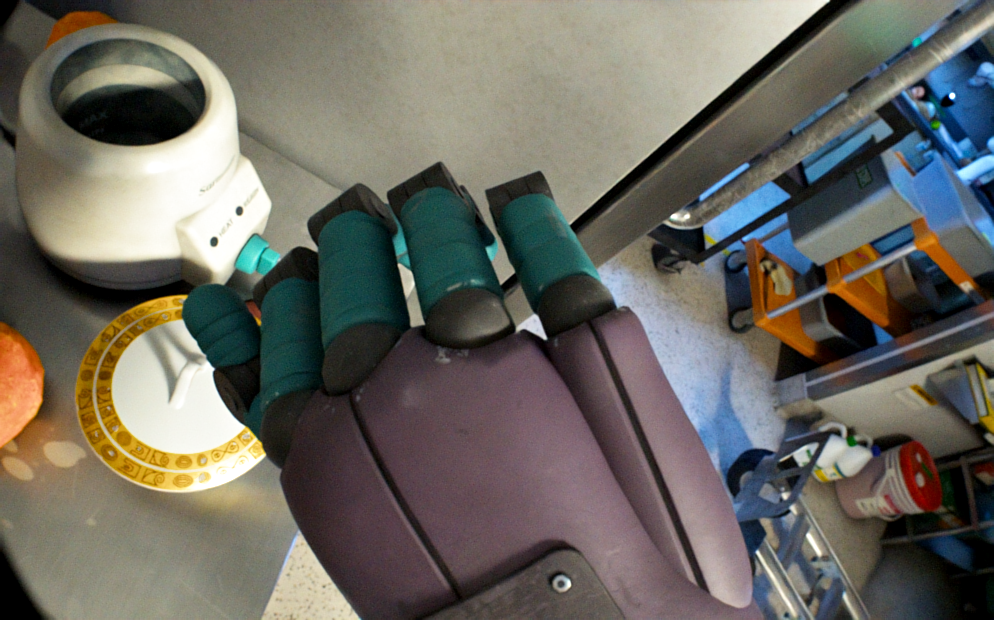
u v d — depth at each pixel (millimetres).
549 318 91
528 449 81
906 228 3472
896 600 2152
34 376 233
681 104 378
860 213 1686
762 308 2127
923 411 2019
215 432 240
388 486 82
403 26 378
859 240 1787
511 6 350
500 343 87
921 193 1776
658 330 2027
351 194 124
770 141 386
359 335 92
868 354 1969
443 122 439
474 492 80
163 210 264
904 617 2134
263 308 120
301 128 479
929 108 2909
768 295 2232
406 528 81
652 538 84
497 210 114
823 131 412
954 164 2857
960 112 3304
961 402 1672
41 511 240
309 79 433
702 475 87
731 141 394
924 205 1746
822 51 325
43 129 214
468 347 88
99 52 255
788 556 1478
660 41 346
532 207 109
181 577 267
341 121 462
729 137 392
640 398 85
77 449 264
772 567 1423
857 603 1552
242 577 285
